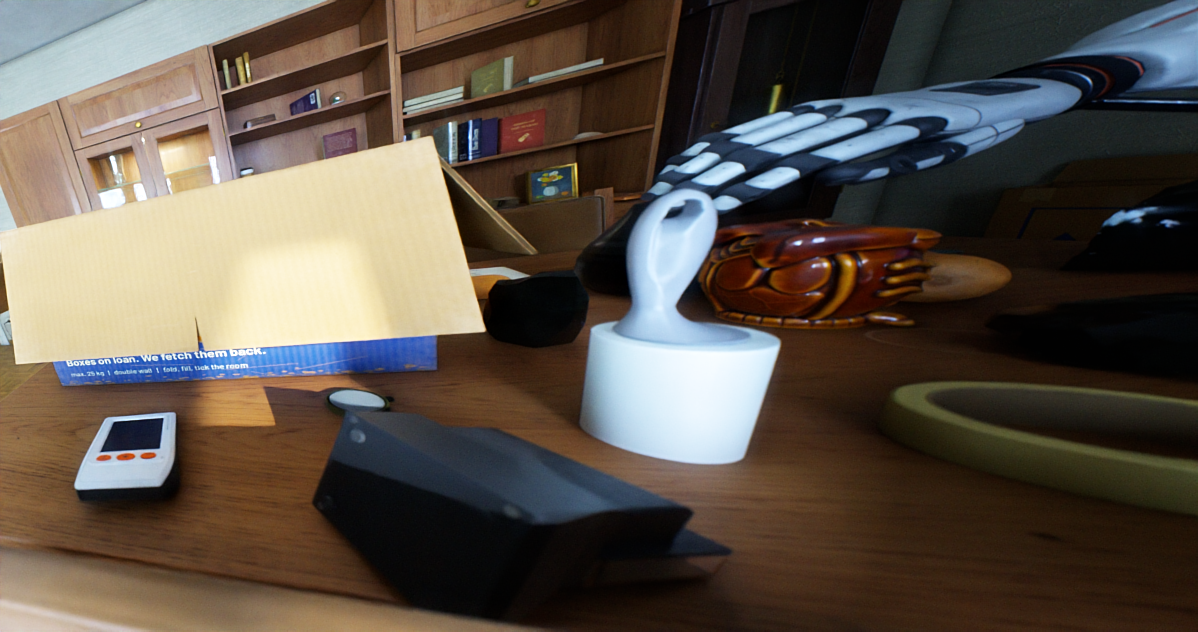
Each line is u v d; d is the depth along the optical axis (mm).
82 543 250
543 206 779
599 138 1525
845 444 215
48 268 429
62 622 114
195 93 1752
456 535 155
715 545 161
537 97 1648
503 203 1788
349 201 323
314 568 203
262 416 360
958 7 1260
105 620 106
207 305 360
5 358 2879
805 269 312
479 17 1369
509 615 146
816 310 320
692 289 430
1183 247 305
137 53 2082
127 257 395
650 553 152
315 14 1562
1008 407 207
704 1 1276
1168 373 220
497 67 1506
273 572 205
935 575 151
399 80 1522
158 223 386
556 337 373
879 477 193
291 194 341
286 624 95
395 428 198
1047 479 173
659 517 154
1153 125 1028
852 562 161
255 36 1656
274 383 421
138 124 1853
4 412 484
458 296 291
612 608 161
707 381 205
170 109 1815
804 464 208
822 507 184
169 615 103
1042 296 313
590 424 257
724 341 202
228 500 263
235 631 96
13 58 2288
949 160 318
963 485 182
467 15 1381
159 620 103
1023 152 1202
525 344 393
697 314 393
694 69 1360
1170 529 151
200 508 261
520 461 174
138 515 265
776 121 383
